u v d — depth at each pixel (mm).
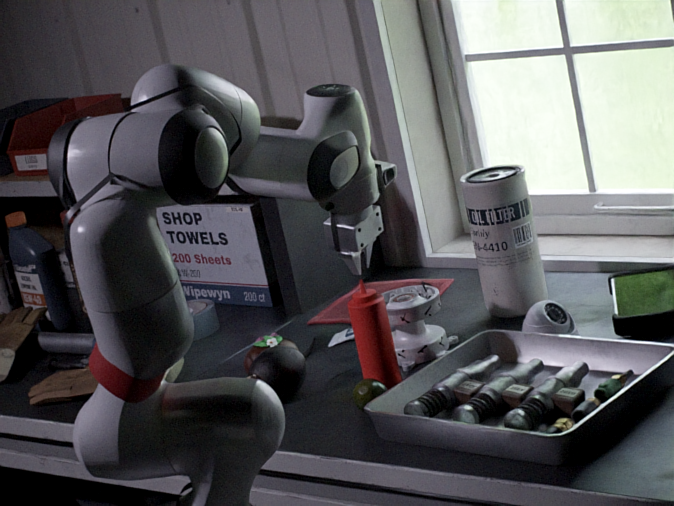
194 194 1773
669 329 2415
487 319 2658
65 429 2602
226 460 1844
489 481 2065
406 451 2207
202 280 3074
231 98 1918
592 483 1992
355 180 2232
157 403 1862
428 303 2505
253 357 2634
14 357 3011
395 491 2204
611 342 2308
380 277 3009
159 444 1850
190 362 2767
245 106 1943
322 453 2263
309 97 2191
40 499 4060
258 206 2935
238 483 1868
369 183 2248
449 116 3022
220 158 1785
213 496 1861
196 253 3058
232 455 1842
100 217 1755
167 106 1848
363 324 2360
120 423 1843
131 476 1885
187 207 3029
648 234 2840
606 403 2095
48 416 2654
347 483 2241
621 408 2131
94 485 2756
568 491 1988
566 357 2368
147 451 1855
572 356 2361
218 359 2751
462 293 2816
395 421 2222
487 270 2616
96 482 2749
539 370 2328
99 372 1833
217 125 1804
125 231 1750
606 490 1966
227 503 1873
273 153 2155
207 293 3078
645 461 2021
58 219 3626
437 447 2193
